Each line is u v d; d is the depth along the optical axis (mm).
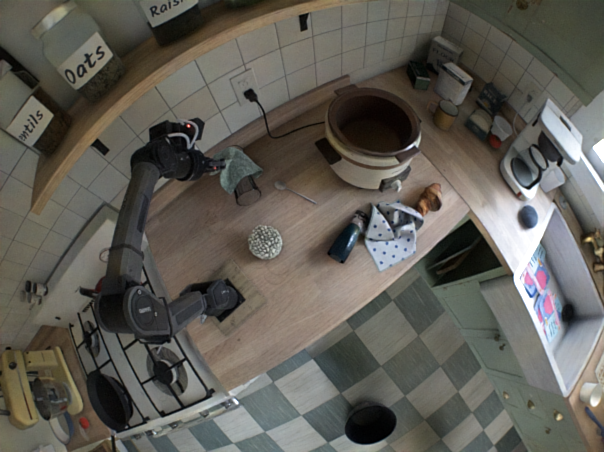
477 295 920
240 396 1344
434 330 1384
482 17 365
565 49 220
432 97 826
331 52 649
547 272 748
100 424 498
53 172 209
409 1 529
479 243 1249
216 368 594
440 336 1366
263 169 766
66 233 487
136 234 285
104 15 188
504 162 671
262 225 710
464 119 785
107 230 562
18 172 242
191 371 619
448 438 1080
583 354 447
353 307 624
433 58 803
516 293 602
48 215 389
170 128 420
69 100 264
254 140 799
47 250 444
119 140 456
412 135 564
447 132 767
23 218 311
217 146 721
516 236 631
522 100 637
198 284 517
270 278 663
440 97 825
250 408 1313
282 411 1299
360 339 1419
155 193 693
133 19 238
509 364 825
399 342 1388
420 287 1481
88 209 516
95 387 547
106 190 532
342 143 572
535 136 549
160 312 278
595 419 287
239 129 734
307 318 625
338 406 1288
